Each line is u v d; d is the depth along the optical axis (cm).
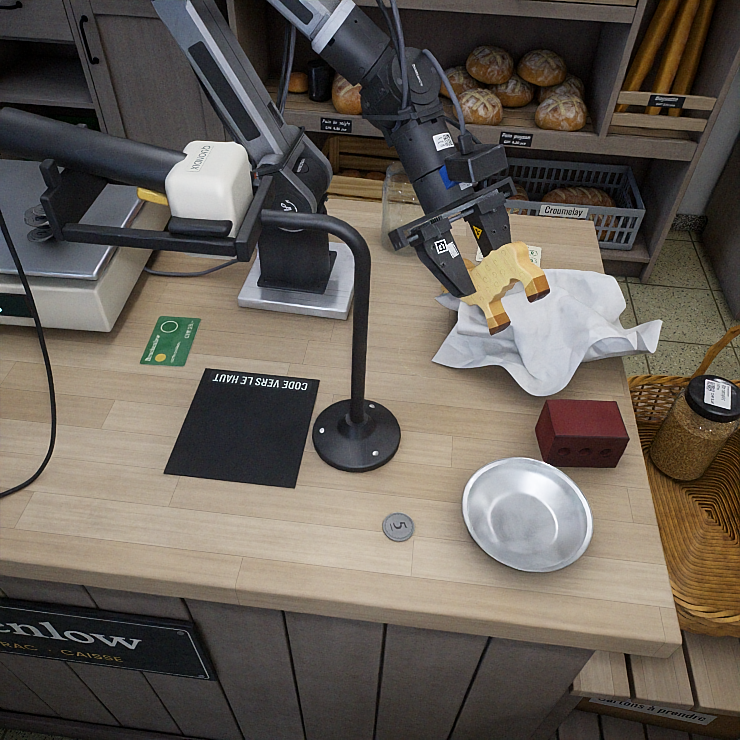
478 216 68.9
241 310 83.8
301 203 74.0
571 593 58.6
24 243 76.2
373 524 63.0
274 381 75.2
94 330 78.5
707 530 98.9
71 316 77.0
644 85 220.4
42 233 76.8
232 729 117.1
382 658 84.9
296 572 59.4
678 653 86.7
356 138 243.7
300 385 74.9
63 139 47.0
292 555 60.5
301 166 76.2
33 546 60.5
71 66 230.6
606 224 228.9
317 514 63.6
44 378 74.9
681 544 97.2
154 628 82.1
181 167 47.1
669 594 58.8
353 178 223.2
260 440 69.4
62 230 48.6
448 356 78.4
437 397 74.4
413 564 60.2
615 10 174.0
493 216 69.3
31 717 125.6
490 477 65.5
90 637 87.4
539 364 76.3
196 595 60.4
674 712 110.7
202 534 61.8
